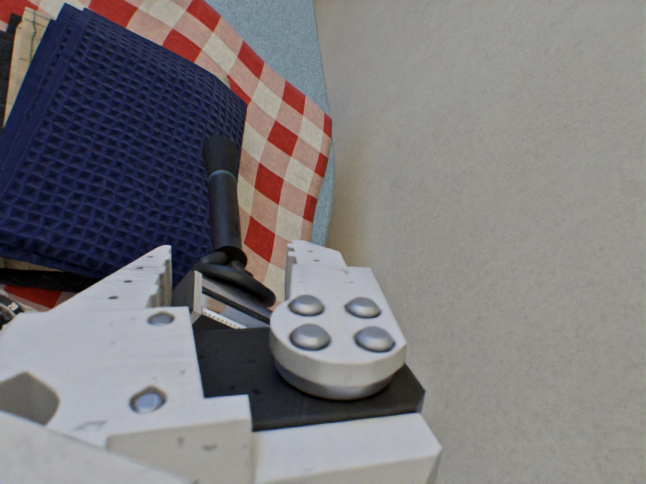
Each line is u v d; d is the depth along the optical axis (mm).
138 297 95
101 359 61
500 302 320
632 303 251
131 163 265
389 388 67
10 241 213
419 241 421
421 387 68
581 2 397
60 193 234
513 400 279
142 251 253
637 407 227
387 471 55
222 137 226
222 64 393
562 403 256
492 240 352
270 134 405
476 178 399
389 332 69
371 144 589
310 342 62
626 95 317
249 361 71
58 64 254
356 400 64
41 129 237
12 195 219
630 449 221
